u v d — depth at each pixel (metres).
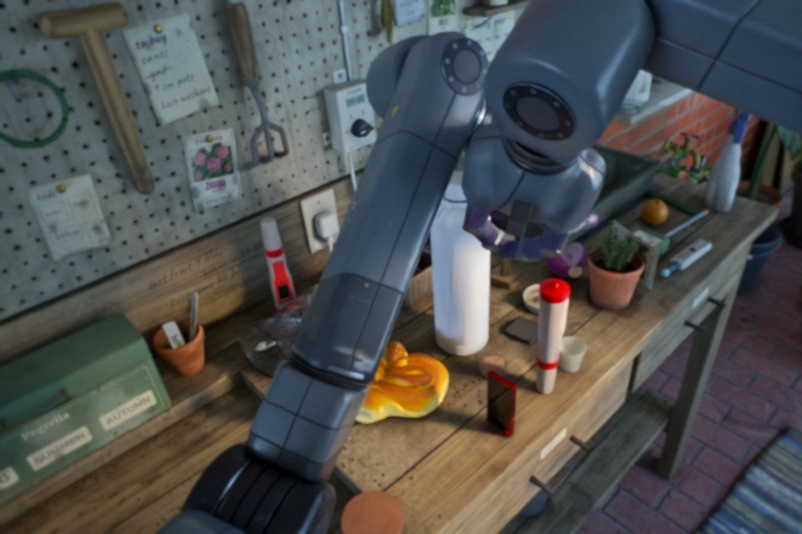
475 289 0.813
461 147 0.497
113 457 0.795
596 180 0.433
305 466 0.455
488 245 0.568
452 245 0.769
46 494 0.746
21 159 0.708
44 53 0.683
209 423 0.844
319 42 0.934
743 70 0.327
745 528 1.527
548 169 0.402
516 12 1.235
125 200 0.815
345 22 0.953
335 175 1.063
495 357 0.865
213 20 0.804
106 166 0.780
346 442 0.762
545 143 0.356
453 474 0.710
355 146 1.018
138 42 0.748
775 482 1.635
